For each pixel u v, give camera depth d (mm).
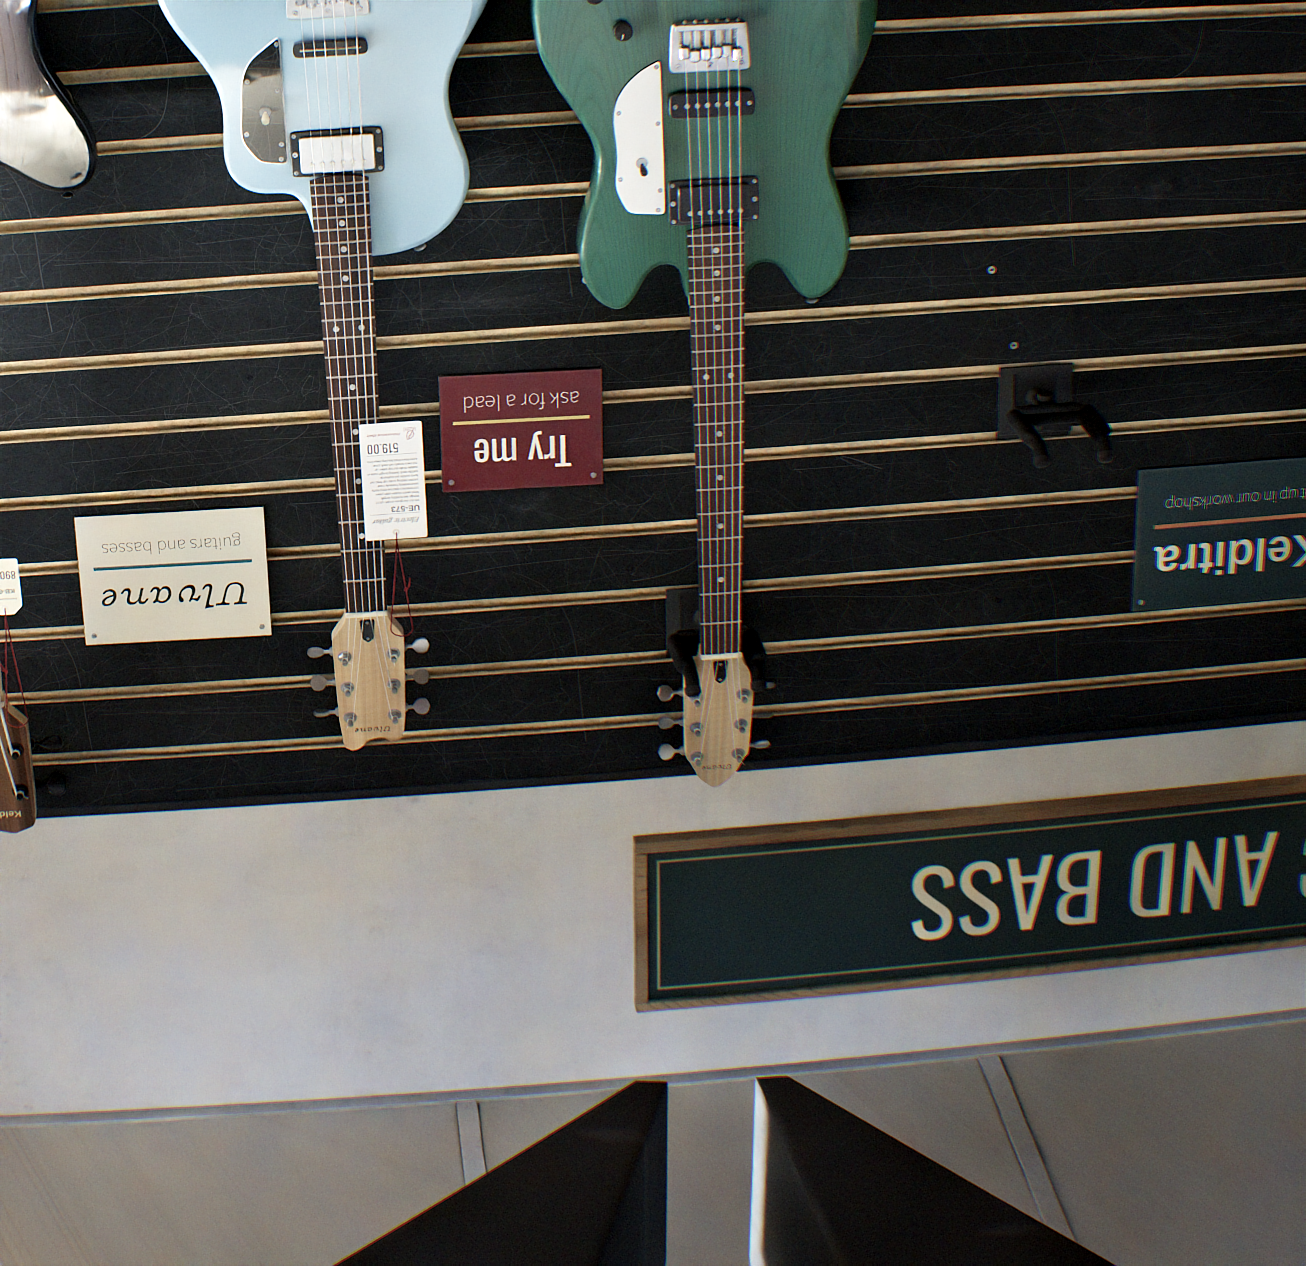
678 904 3195
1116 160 2903
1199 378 2968
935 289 2939
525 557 3047
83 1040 3282
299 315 2959
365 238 2794
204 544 3042
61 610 3075
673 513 3028
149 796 3150
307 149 2762
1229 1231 2872
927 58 2856
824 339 2960
